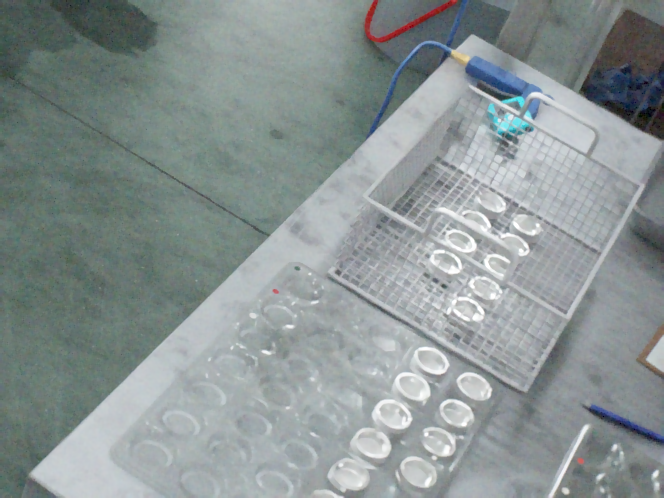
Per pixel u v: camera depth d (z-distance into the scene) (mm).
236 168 3309
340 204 1825
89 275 2883
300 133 3497
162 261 2983
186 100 3460
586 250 1912
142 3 3743
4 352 2649
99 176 3137
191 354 1536
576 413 1647
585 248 1908
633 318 1825
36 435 2518
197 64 3596
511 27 2302
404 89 3803
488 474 1526
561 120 2161
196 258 3023
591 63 3075
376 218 1797
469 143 2030
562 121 2159
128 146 3251
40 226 2952
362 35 3958
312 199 1816
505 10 3746
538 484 1536
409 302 1714
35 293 2796
